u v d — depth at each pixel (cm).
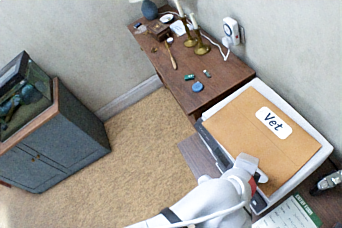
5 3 109.4
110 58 177.1
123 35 167.5
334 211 54.6
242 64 97.9
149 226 22.3
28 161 156.2
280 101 68.4
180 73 108.2
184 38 124.2
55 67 159.4
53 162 169.3
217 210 23.1
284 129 61.7
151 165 174.5
